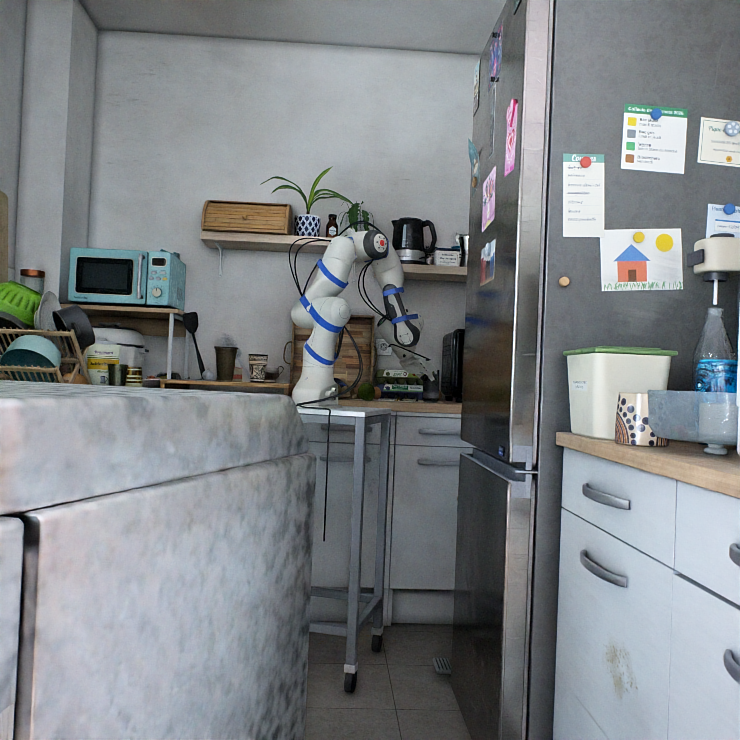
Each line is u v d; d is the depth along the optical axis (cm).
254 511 89.1
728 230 159.6
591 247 158.0
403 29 326.7
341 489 280.5
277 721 97.8
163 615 71.3
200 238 340.4
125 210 338.7
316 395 232.4
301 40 341.5
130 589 66.1
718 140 159.8
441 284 346.2
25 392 68.2
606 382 135.8
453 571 282.4
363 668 239.6
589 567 128.2
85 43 322.9
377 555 254.5
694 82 159.7
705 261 145.5
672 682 102.3
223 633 82.8
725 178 159.8
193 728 77.3
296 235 328.3
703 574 95.2
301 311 244.5
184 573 74.6
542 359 157.2
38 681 55.6
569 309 157.5
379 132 345.6
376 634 253.3
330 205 343.9
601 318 157.9
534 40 158.0
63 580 57.8
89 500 62.3
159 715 71.2
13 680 53.2
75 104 314.0
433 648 260.3
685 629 99.3
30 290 254.5
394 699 217.2
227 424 84.7
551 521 156.7
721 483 88.6
